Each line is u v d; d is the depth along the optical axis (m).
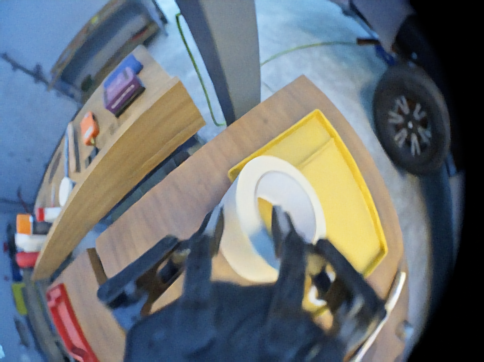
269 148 0.234
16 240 0.263
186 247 0.091
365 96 0.743
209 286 0.052
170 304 0.052
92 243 1.560
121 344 0.272
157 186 0.302
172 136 0.301
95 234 1.556
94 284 0.333
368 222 0.148
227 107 0.399
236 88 0.302
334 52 0.893
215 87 0.368
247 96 0.344
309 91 0.223
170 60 1.611
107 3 1.140
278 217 0.096
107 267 0.321
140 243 0.295
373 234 0.139
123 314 0.051
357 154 0.174
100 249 0.338
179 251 0.088
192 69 1.447
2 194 1.859
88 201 0.302
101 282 0.341
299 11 1.095
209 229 0.098
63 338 0.340
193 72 1.432
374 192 0.151
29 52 0.863
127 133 0.231
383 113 0.504
